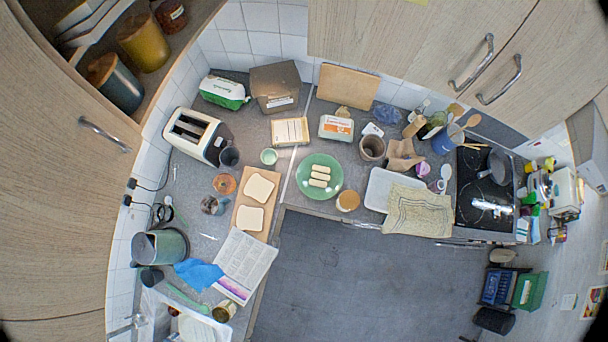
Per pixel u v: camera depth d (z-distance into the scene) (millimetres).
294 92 861
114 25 408
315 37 405
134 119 402
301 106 1007
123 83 339
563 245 603
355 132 959
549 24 110
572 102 176
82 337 156
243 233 796
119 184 344
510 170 827
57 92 160
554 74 178
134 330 620
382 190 865
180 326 773
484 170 876
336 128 889
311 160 906
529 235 721
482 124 858
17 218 91
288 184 885
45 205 157
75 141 218
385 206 842
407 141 927
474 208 813
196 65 969
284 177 895
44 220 151
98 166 280
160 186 885
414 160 834
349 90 927
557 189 641
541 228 718
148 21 338
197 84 1035
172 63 454
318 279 1540
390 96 962
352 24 347
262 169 892
